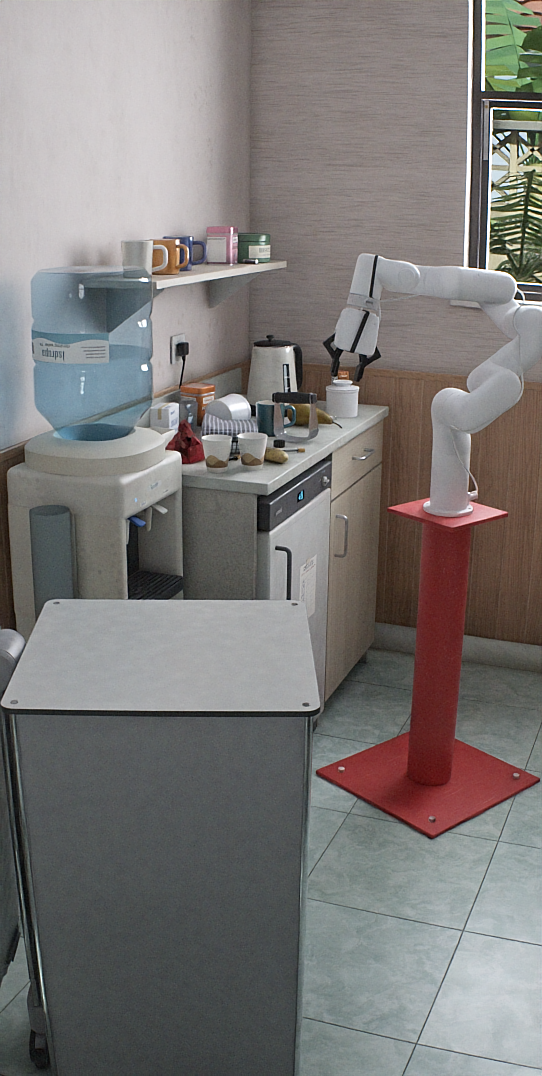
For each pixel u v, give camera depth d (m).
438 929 2.413
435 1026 2.100
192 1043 1.772
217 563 2.735
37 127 2.441
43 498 2.453
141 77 2.846
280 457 2.785
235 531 2.691
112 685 1.623
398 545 3.804
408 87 3.335
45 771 1.598
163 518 2.682
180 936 1.696
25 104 2.380
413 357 3.600
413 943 2.366
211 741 1.585
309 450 2.945
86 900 1.672
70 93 2.543
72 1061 1.785
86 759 1.592
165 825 1.629
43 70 2.420
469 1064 1.988
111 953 1.706
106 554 2.435
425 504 2.834
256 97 3.524
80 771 1.599
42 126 2.459
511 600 3.709
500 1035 2.065
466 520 2.738
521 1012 2.130
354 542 3.419
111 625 1.844
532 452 3.537
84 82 2.591
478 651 3.806
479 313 3.476
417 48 3.284
